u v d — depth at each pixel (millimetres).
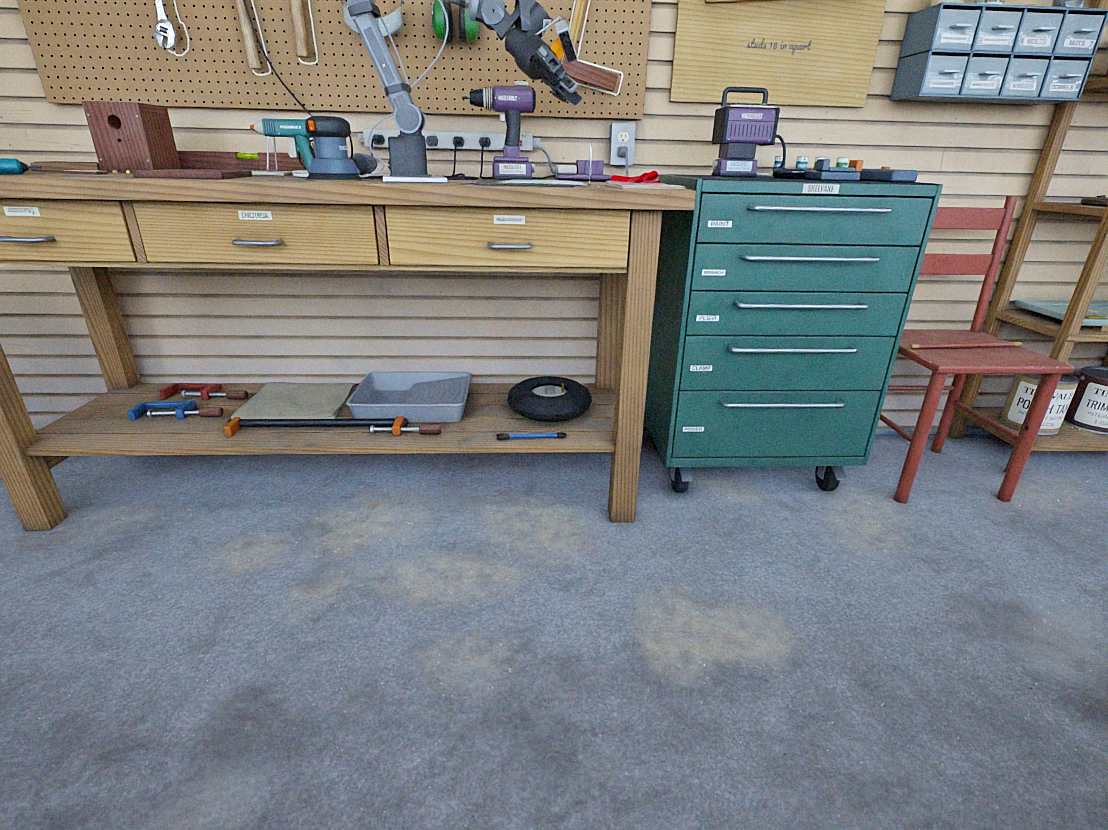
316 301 1924
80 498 1719
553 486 1840
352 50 1612
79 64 1591
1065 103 1762
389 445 1554
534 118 1736
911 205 1439
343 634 1255
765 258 1434
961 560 1537
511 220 1305
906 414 2224
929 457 2079
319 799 933
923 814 932
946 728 1076
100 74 1603
